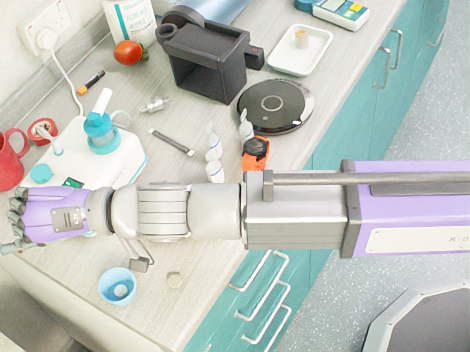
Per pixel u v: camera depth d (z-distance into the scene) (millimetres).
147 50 1237
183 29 1080
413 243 669
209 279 886
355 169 672
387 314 1516
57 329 1603
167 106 1124
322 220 645
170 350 828
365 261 1853
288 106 1055
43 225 695
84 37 1224
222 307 1004
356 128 1399
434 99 2253
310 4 1242
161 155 1049
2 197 1030
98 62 1233
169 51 1047
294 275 1416
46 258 939
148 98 1144
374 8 1251
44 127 1126
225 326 1067
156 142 1070
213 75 1151
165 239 684
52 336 1592
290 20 1250
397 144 2132
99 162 931
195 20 1096
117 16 1156
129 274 873
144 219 677
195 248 923
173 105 1124
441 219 628
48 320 1545
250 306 1166
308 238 678
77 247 946
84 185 905
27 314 1445
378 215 634
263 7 1289
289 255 1287
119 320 868
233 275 988
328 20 1227
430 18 1813
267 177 635
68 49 1194
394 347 1416
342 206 653
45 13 1069
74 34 1216
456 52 2412
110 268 915
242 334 1201
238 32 1038
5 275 1310
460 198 642
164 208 671
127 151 949
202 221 670
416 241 665
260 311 1257
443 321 1440
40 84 1160
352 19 1187
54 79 1193
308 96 1068
